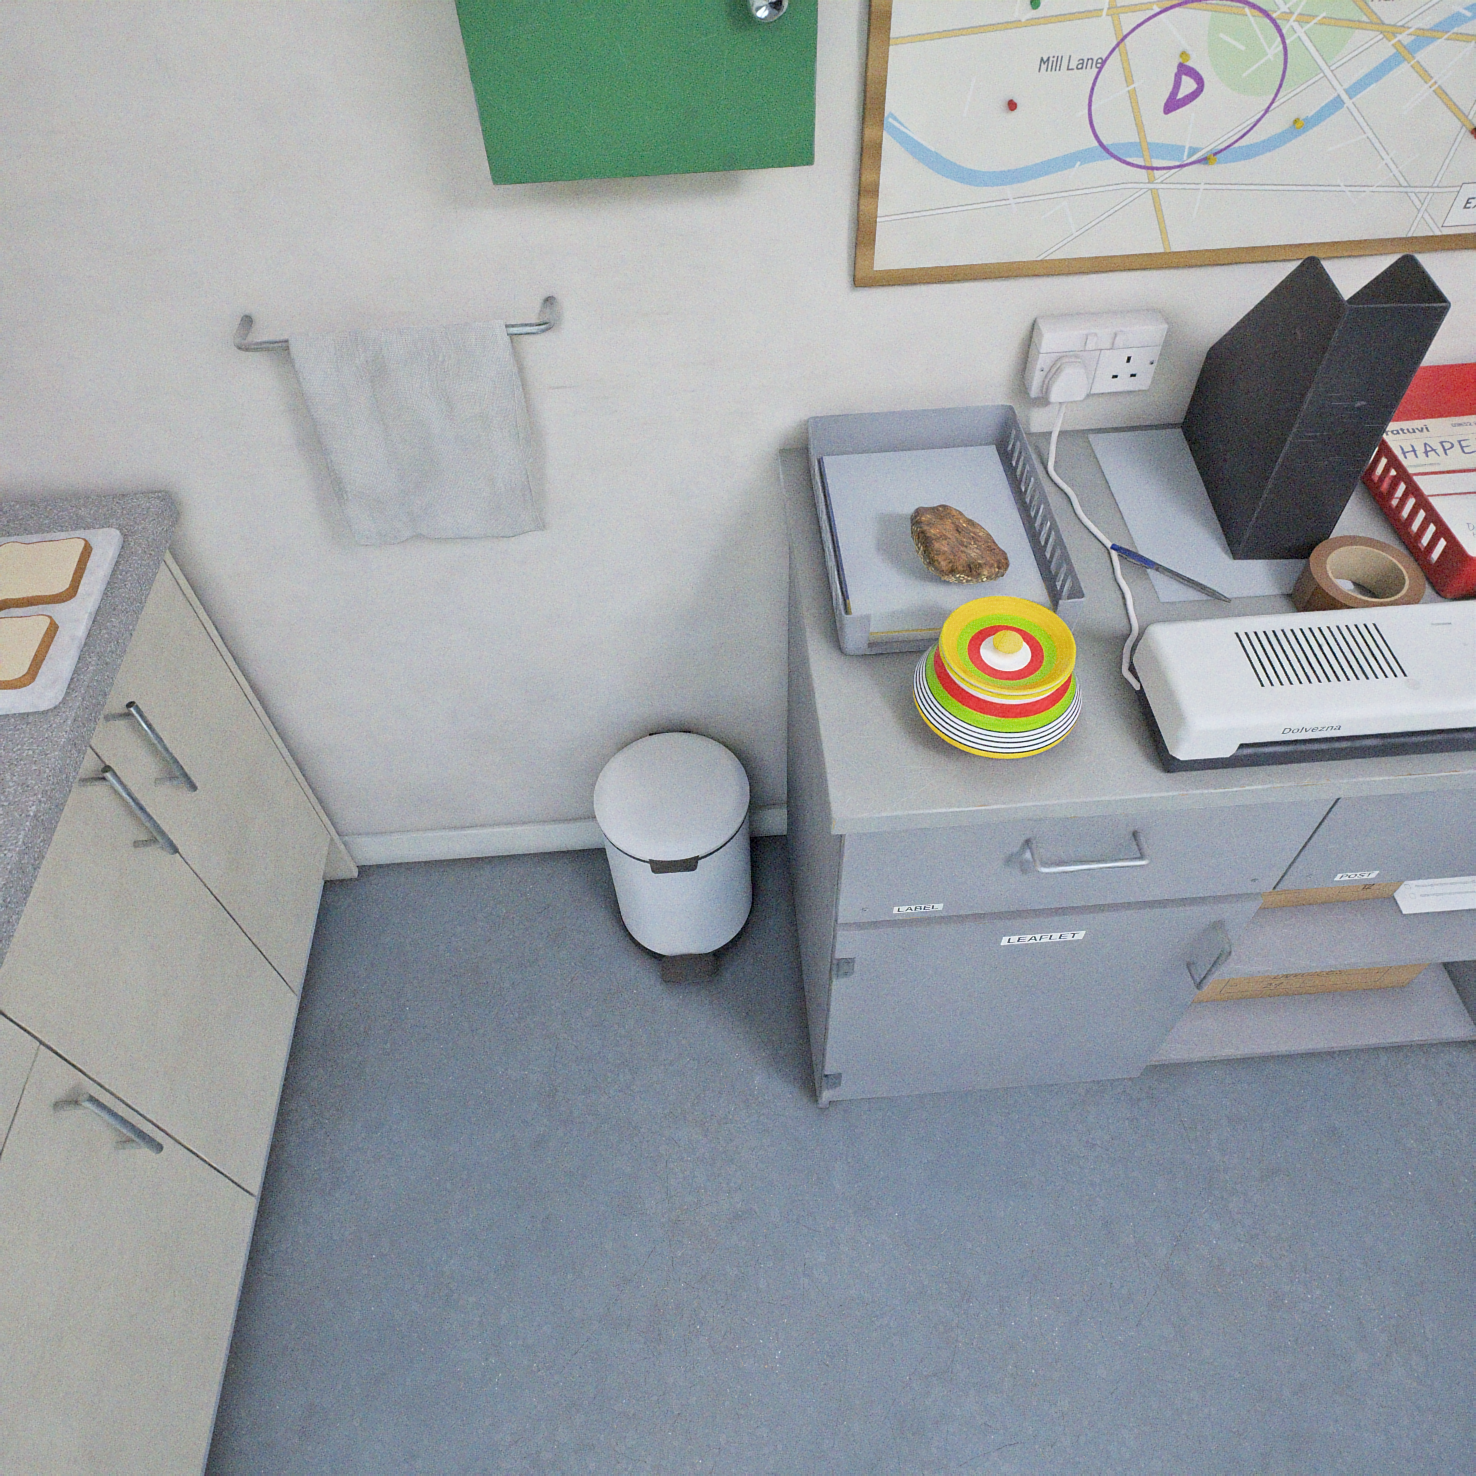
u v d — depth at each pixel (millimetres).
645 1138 1720
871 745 1070
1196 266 1220
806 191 1124
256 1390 1517
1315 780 1028
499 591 1540
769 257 1178
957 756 1059
